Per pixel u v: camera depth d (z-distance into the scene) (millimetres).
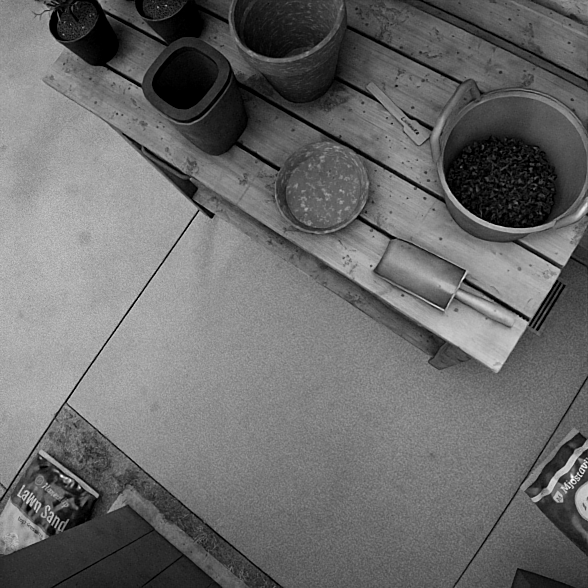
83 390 1799
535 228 661
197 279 1802
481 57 858
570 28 745
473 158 792
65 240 1928
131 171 1934
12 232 1980
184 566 1556
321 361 1667
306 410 1645
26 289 1919
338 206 845
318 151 862
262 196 881
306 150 858
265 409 1670
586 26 741
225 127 845
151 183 1908
